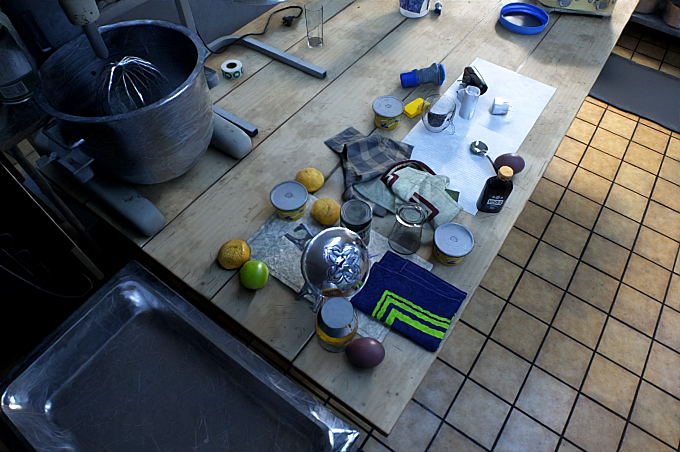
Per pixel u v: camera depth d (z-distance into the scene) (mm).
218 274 980
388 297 927
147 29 1007
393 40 1516
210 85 1097
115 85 1085
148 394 809
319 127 1257
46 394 786
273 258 998
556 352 1744
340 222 954
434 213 1039
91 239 1751
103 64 1032
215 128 1157
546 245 2042
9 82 1267
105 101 1084
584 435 1560
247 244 995
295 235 1035
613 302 1873
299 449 757
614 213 2152
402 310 910
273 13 1614
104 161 916
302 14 1618
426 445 1548
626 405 1619
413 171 1114
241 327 924
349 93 1346
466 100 1227
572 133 2486
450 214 1039
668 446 1531
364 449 1542
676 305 1858
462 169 1161
